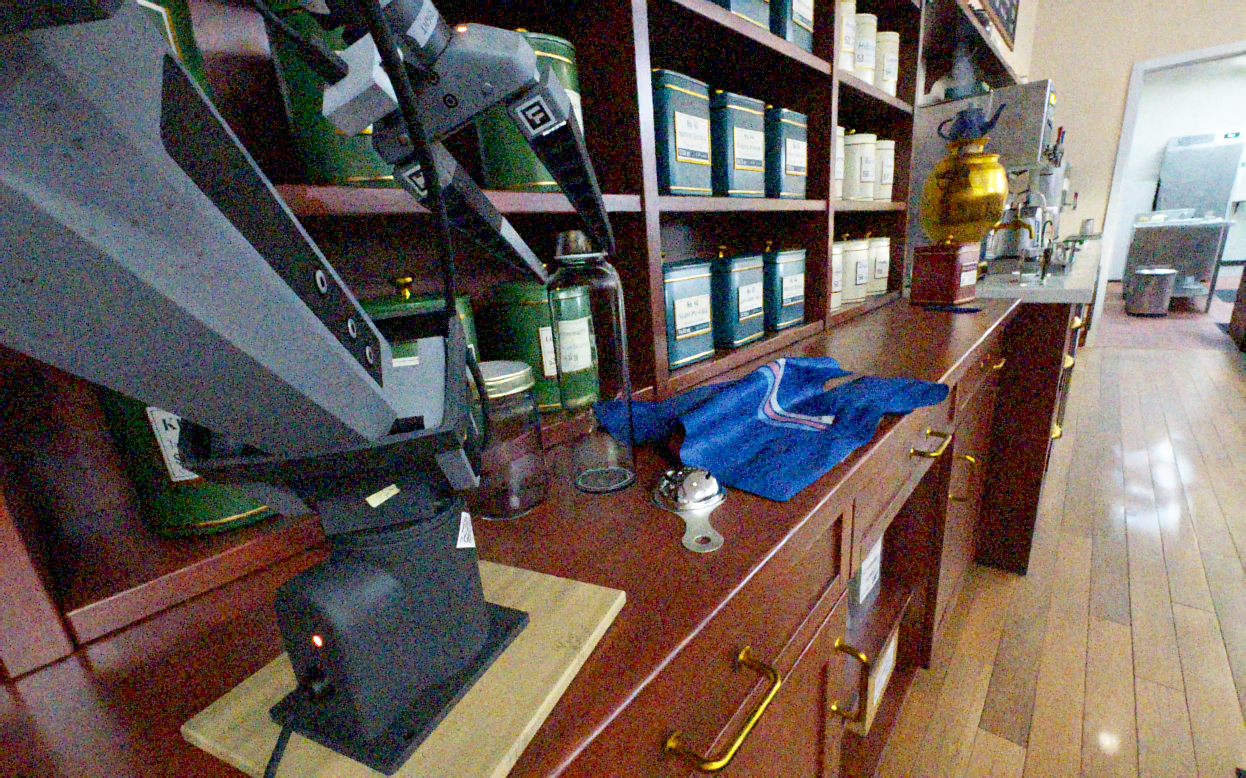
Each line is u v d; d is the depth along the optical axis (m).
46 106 0.058
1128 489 2.179
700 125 0.745
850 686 0.932
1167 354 4.087
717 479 0.452
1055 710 1.236
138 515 0.443
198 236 0.083
